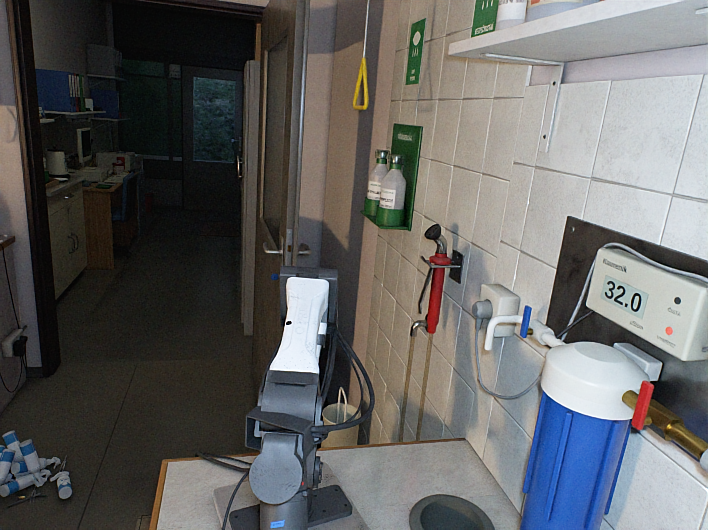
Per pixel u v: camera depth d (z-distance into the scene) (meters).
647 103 0.670
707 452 0.485
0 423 2.458
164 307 3.992
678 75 0.634
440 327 1.309
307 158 2.869
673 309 0.577
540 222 0.895
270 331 2.203
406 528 0.894
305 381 0.661
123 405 2.684
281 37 1.954
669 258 0.626
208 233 6.354
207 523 0.867
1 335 2.521
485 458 1.074
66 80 4.233
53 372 2.918
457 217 1.220
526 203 0.938
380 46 1.893
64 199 3.912
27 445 2.057
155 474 2.211
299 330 0.726
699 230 0.594
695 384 0.590
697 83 0.599
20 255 2.680
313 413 0.638
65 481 2.051
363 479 1.005
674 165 0.629
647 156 0.669
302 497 0.621
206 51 7.130
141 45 6.932
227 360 3.250
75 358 3.114
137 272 4.734
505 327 0.961
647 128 0.670
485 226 1.086
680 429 0.522
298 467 0.559
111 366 3.058
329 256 2.791
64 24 5.064
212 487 0.949
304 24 1.580
